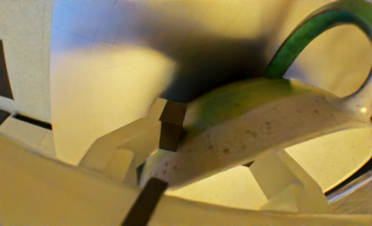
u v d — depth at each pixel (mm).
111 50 107
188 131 75
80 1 82
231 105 72
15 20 707
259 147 50
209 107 80
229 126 63
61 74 112
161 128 62
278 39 114
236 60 123
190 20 100
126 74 121
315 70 137
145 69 120
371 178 139
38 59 898
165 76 127
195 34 107
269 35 111
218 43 113
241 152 52
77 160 194
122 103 139
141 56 113
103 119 149
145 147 59
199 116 79
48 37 822
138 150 56
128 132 50
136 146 53
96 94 130
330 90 159
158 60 117
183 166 62
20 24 730
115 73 119
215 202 197
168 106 67
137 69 120
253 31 108
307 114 54
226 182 209
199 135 68
